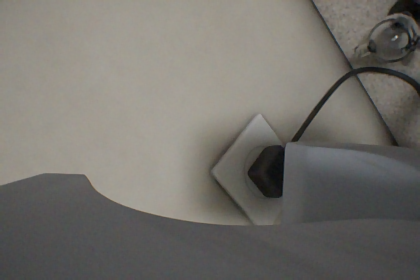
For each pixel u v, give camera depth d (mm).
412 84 388
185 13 303
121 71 263
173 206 273
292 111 366
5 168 212
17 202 60
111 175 248
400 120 437
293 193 115
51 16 239
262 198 314
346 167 86
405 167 67
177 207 274
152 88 276
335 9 389
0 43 219
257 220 308
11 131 216
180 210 276
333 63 419
